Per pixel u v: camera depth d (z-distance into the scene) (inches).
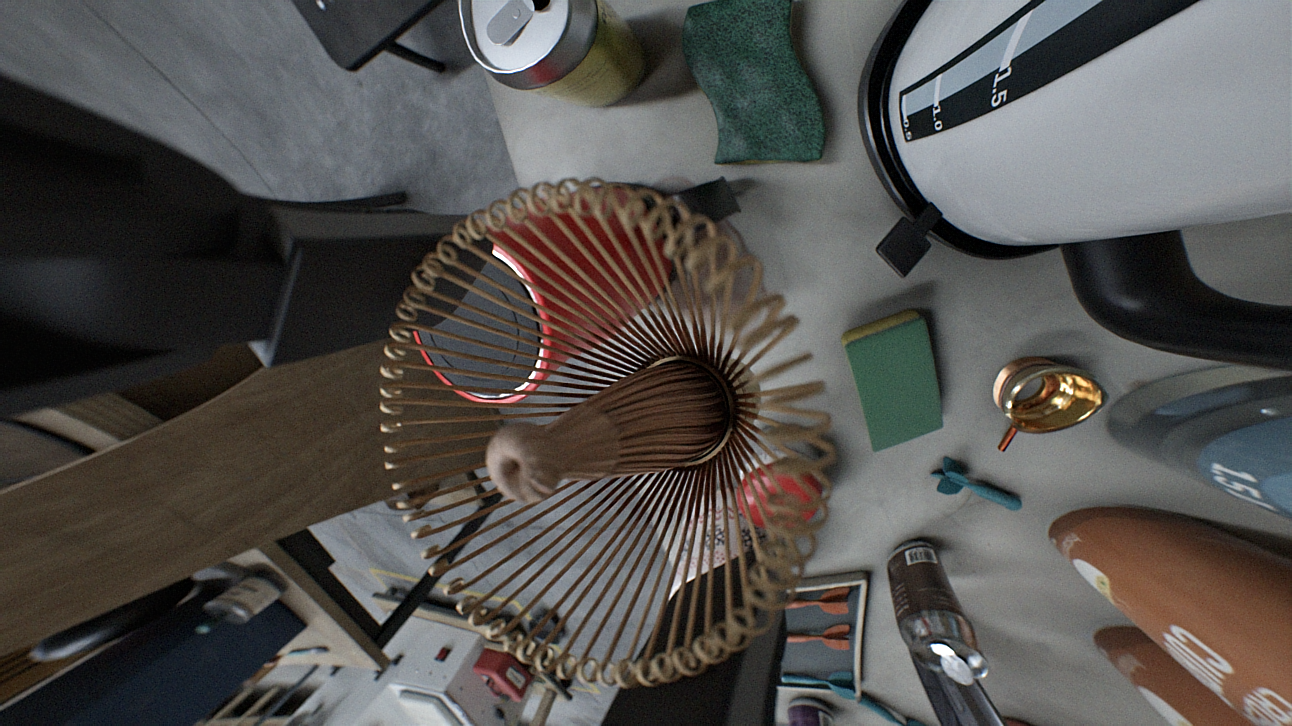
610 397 2.65
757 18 7.57
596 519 3.36
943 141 5.84
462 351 6.10
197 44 50.06
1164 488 10.44
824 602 14.58
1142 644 12.10
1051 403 9.69
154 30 50.87
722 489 3.28
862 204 9.68
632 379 3.19
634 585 71.74
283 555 31.34
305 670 181.40
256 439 29.06
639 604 74.32
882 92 7.91
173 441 26.08
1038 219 5.24
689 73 9.35
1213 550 9.69
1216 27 3.32
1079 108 3.93
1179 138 3.64
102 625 31.51
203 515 26.52
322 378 35.22
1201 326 6.00
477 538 79.01
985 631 14.31
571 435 2.12
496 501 62.02
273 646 33.72
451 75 42.90
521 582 82.07
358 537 102.18
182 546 25.89
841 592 14.71
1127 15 3.60
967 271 9.45
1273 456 7.99
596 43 6.45
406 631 95.07
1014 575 12.84
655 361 4.23
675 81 9.53
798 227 10.40
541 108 10.59
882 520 13.27
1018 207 5.27
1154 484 10.44
